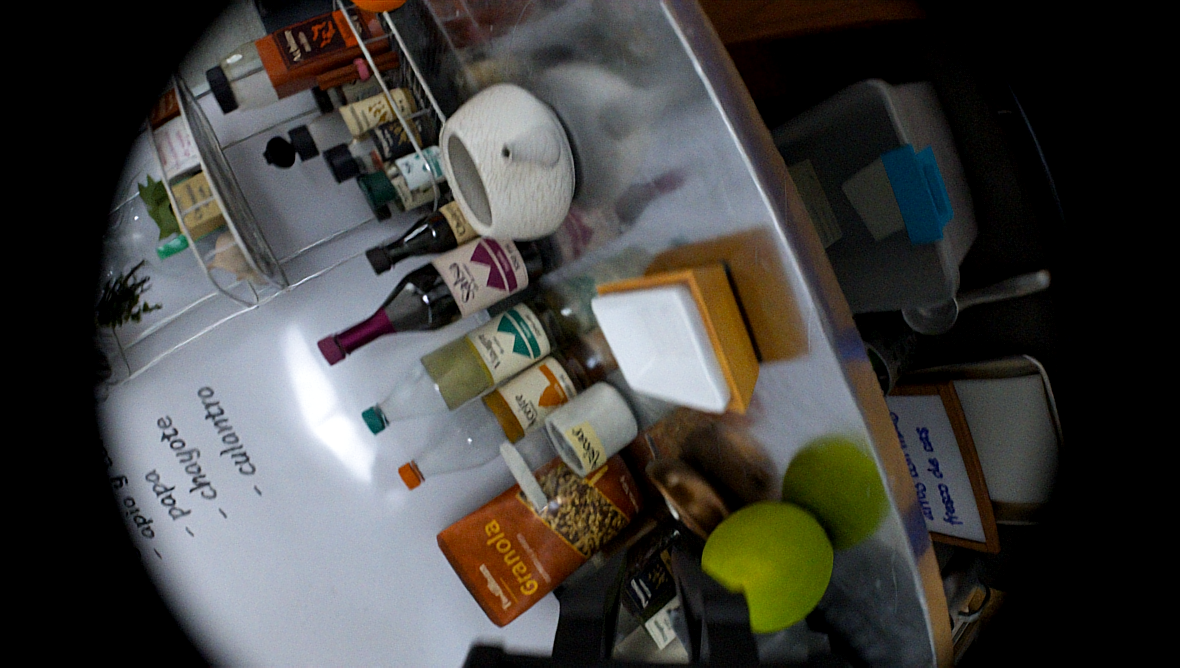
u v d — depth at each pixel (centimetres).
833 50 47.8
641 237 33.0
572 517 59.9
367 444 58.8
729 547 30.9
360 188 56.2
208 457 51.0
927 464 65.8
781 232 22.4
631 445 59.8
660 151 26.6
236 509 51.9
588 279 44.4
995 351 51.1
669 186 27.6
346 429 57.9
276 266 53.3
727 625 16.7
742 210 23.7
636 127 27.2
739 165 22.3
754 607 28.5
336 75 46.0
